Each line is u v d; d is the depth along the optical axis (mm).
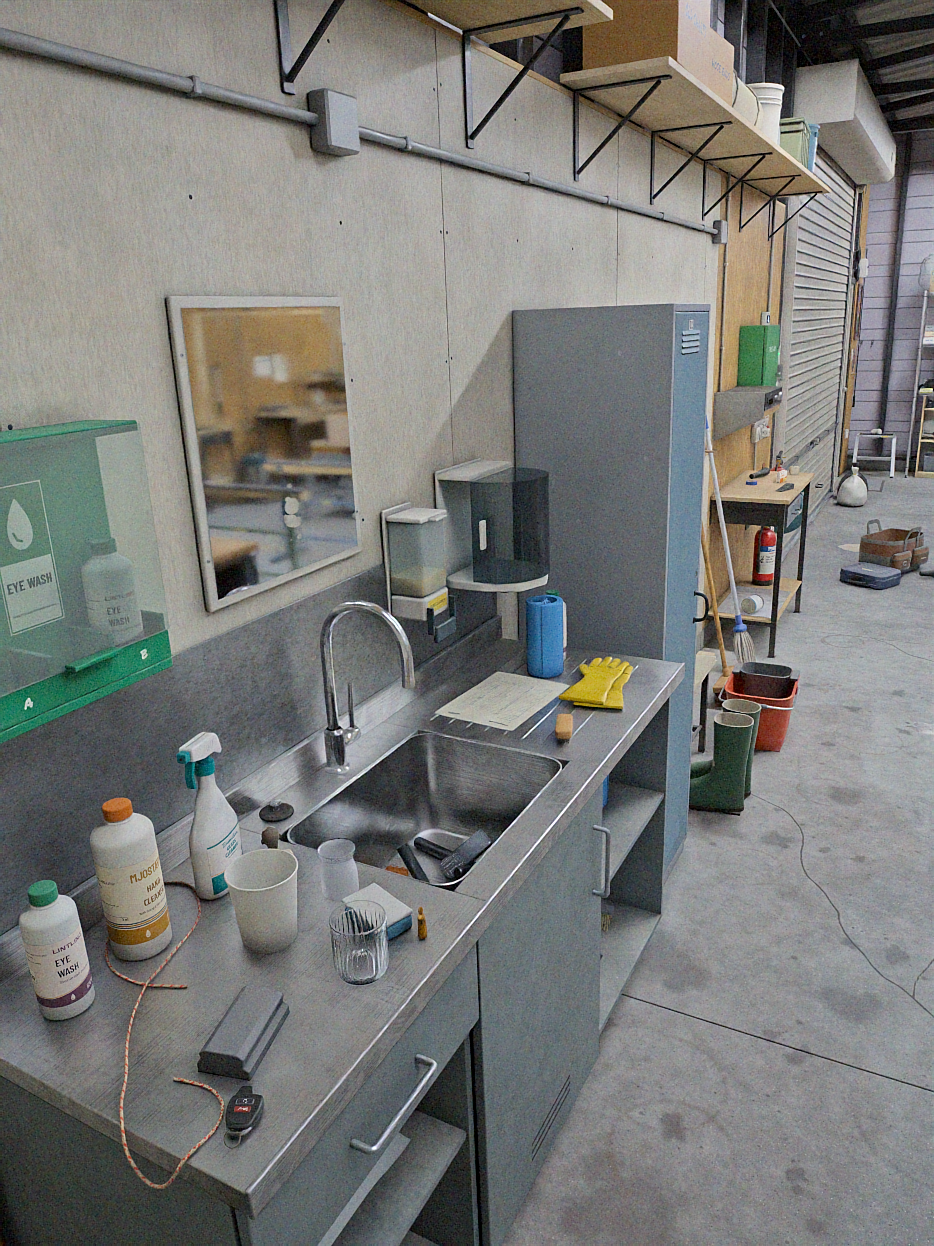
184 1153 992
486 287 2306
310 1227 1077
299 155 1625
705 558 4173
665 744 2427
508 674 2317
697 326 2448
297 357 1665
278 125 1568
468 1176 1571
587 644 2635
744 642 4524
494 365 2395
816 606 5614
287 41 1551
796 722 4042
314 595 1816
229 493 1551
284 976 1266
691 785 3355
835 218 7325
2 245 1150
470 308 2246
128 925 1283
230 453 1541
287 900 1300
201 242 1447
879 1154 1945
